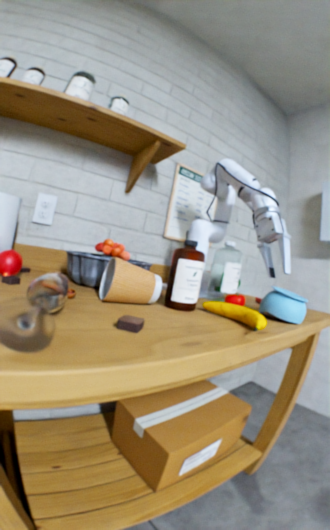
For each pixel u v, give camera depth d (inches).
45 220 26.83
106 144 29.87
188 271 18.02
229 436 23.32
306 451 27.65
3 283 15.42
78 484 15.13
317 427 35.34
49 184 26.88
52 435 22.91
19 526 4.39
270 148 56.84
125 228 34.17
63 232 28.73
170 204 37.62
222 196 32.34
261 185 54.36
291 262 60.35
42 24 19.79
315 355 48.28
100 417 30.22
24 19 17.52
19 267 18.58
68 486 14.34
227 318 17.51
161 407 24.54
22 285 16.39
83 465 18.73
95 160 30.13
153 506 13.54
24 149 24.23
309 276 54.91
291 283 59.22
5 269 17.34
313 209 56.28
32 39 20.04
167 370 8.30
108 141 28.87
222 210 33.59
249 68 47.67
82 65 26.21
